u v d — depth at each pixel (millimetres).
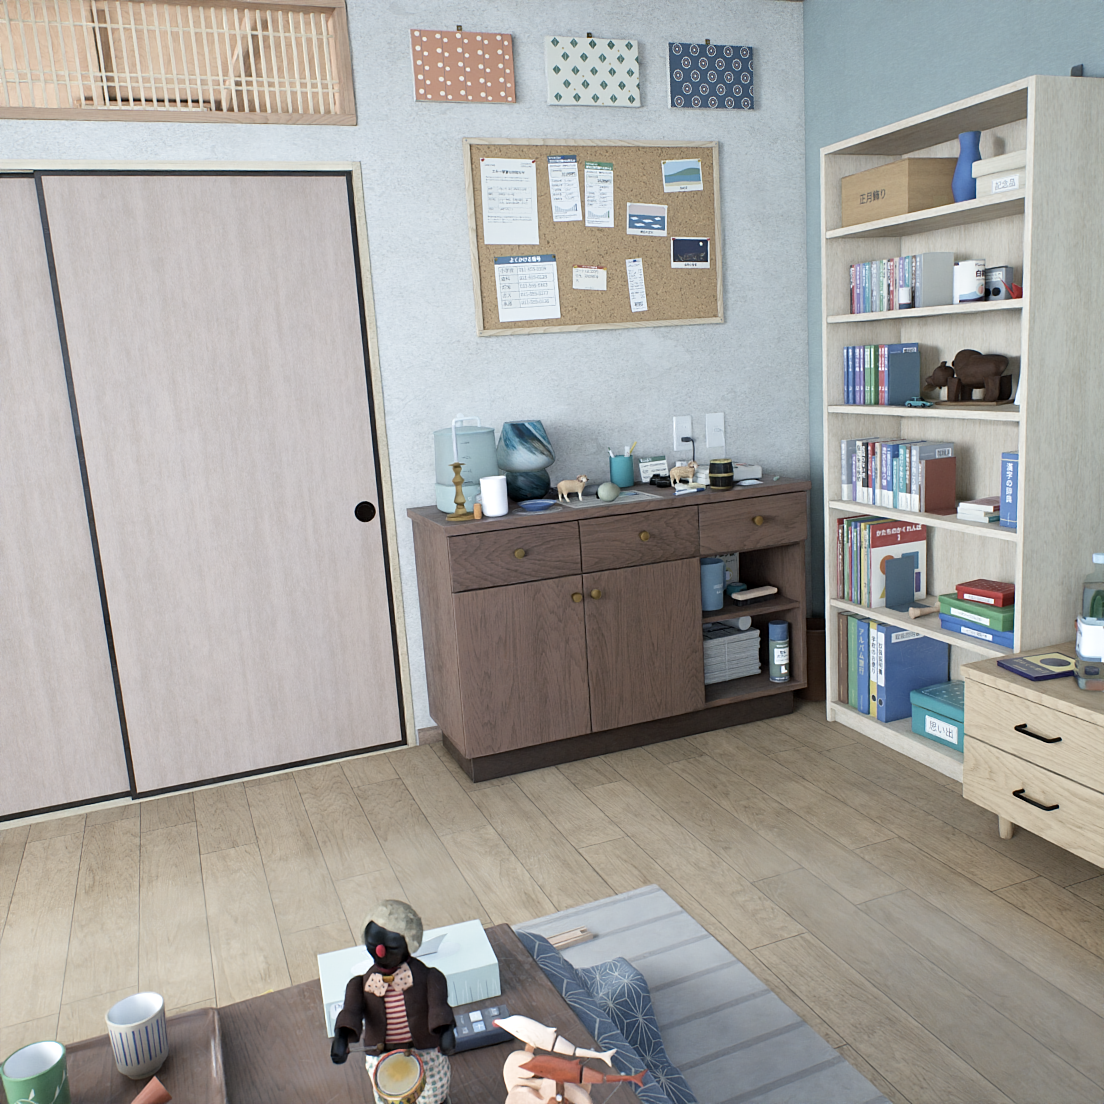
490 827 2760
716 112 3421
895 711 3139
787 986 2001
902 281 2893
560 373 3363
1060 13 2553
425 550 3112
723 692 3351
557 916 2296
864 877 2383
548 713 3046
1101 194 2419
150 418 2936
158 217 2861
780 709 3432
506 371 3293
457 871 2535
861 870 2415
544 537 2950
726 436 3635
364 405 3158
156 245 2870
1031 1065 1745
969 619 2764
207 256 2924
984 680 2420
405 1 2997
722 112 3429
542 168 3218
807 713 3445
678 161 3384
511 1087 1065
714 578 3285
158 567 3010
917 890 2313
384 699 3335
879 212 2870
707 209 3453
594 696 3095
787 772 2987
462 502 2922
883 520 3156
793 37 3482
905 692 3141
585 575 3019
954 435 3057
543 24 3158
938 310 2668
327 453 3140
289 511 3125
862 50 3233
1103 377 2515
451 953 1387
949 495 2919
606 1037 1320
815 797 2813
